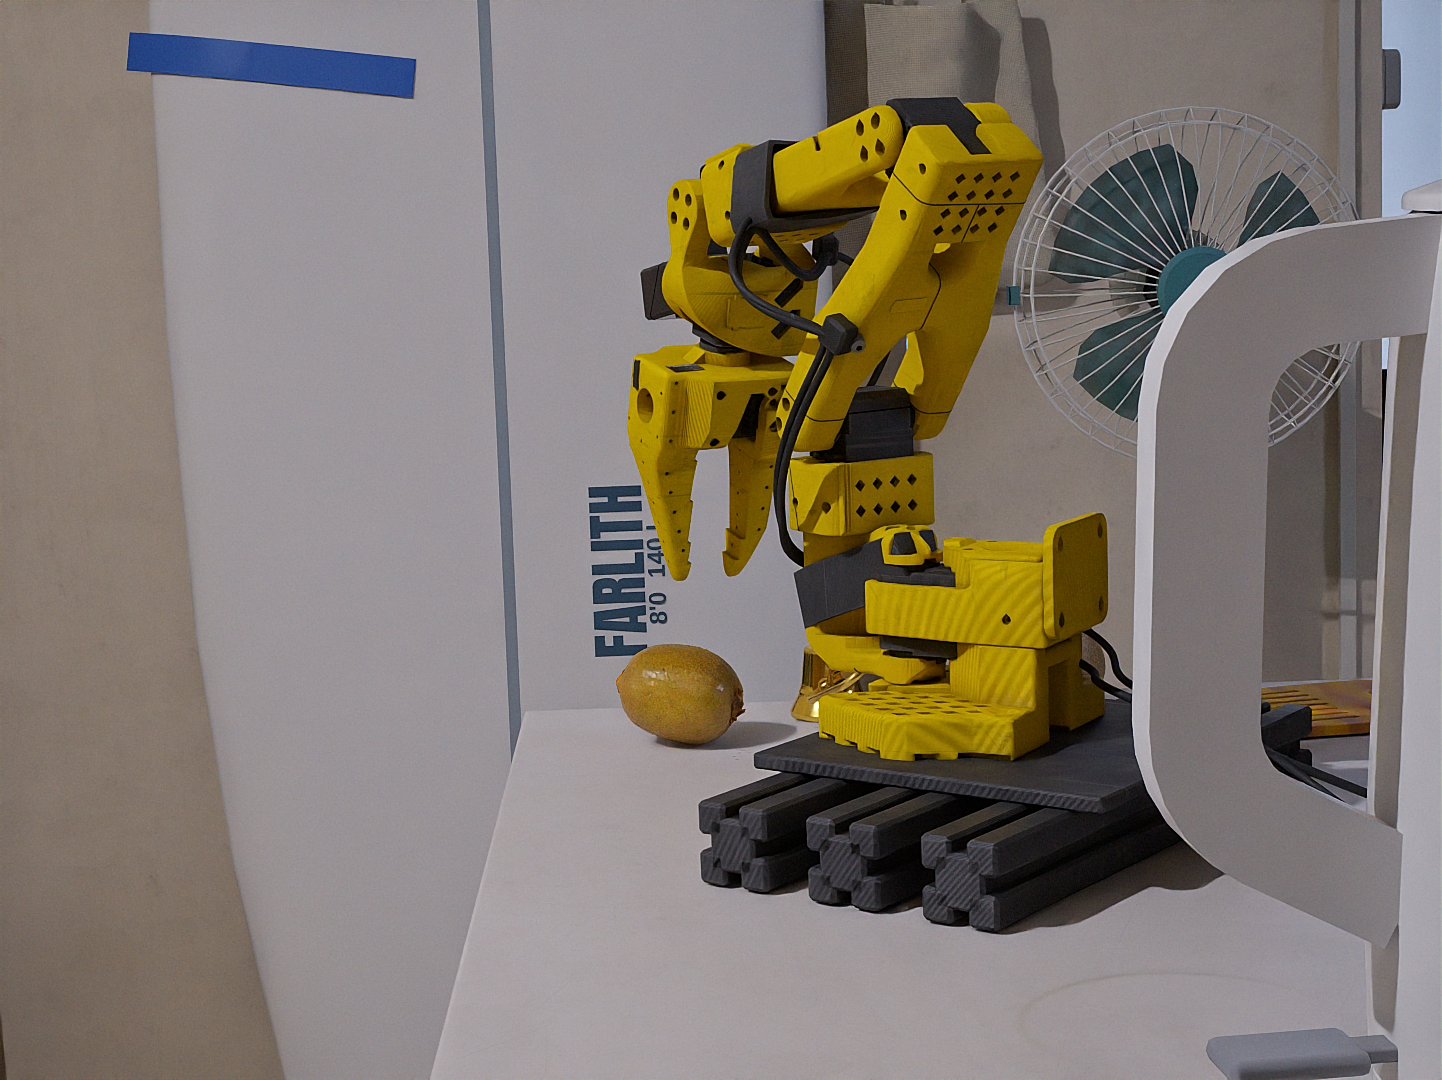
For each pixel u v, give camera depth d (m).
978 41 2.708
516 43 2.590
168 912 2.883
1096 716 1.015
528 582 2.631
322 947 2.662
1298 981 0.808
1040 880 0.886
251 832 2.661
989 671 0.973
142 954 2.889
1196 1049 0.750
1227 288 0.580
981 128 0.957
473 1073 0.752
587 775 1.116
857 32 2.708
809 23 2.613
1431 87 4.539
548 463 2.622
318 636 2.634
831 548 1.027
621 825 1.029
